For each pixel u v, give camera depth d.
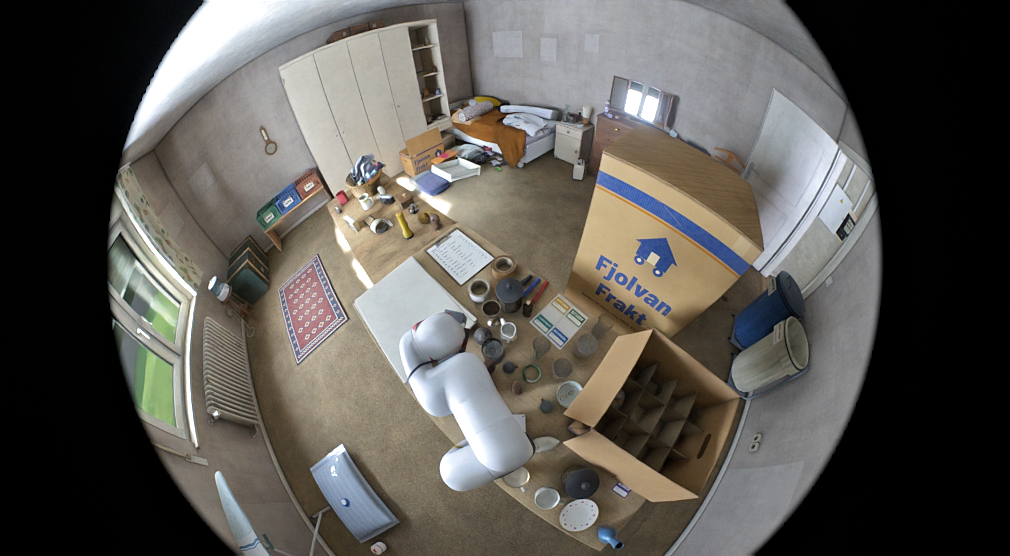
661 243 0.666
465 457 0.303
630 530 0.669
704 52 1.073
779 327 0.744
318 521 0.622
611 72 2.063
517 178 2.914
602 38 1.793
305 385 1.421
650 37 1.400
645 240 0.713
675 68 1.466
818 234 0.823
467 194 2.764
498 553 0.699
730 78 1.037
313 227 2.704
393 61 2.101
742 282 1.700
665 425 0.584
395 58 2.090
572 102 2.755
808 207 0.847
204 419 0.466
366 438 1.216
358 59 1.781
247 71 1.035
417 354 0.370
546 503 0.495
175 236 0.829
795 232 1.097
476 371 0.333
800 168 0.773
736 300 1.592
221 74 0.672
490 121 3.085
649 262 0.748
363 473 1.041
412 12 2.074
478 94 3.820
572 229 2.305
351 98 2.045
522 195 2.684
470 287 1.012
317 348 1.643
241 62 0.828
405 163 3.011
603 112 2.325
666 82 1.665
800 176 0.809
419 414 1.353
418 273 1.102
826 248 0.732
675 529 0.540
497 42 2.737
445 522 0.861
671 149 0.681
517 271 1.109
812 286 0.662
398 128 2.783
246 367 1.293
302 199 2.455
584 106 2.573
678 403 0.612
